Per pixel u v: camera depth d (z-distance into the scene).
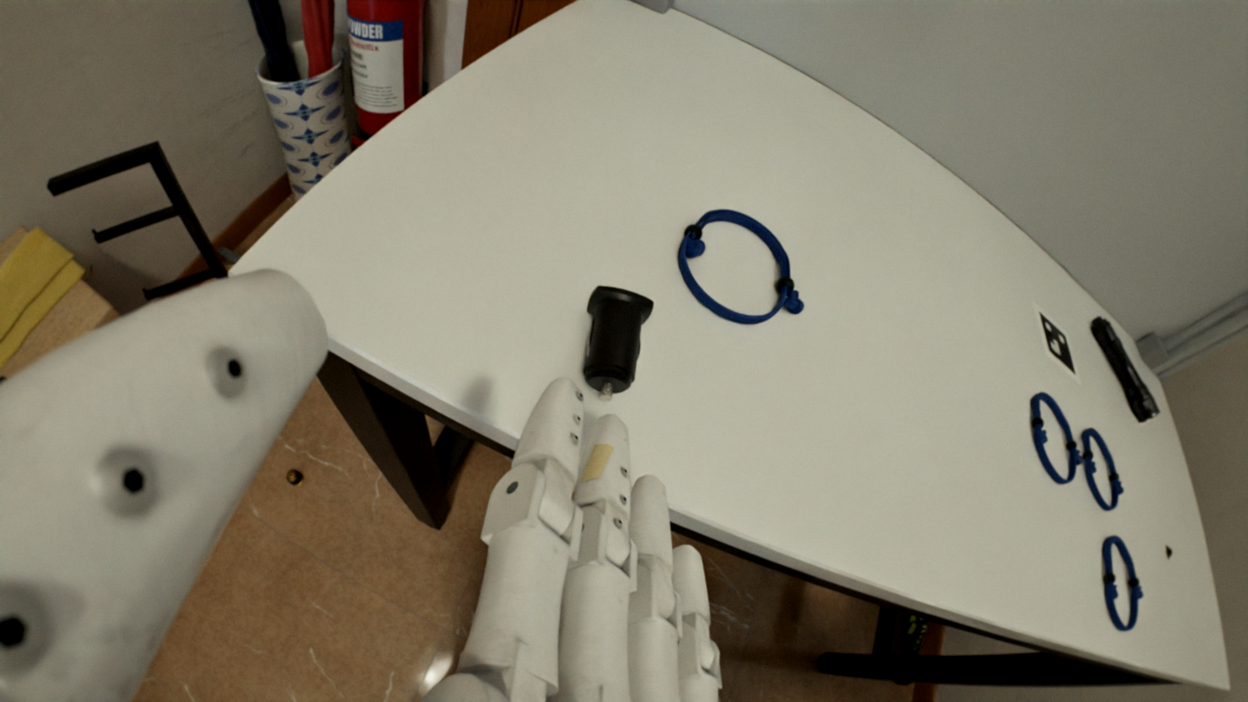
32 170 0.414
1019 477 0.248
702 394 0.210
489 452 0.957
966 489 0.228
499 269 0.213
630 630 0.090
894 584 0.187
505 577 0.066
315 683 0.635
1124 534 0.260
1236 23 0.180
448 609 0.781
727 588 0.941
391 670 0.692
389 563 0.790
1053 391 0.314
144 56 0.521
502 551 0.071
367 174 0.220
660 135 0.302
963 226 0.396
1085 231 0.422
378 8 0.623
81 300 0.415
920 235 0.350
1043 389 0.308
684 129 0.314
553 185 0.249
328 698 0.629
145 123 0.594
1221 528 0.412
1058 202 0.418
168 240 0.776
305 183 0.960
